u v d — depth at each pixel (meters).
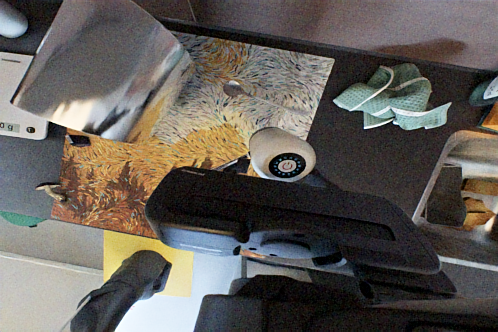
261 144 0.165
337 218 0.116
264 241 0.102
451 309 0.060
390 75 0.287
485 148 0.377
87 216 0.372
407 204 0.346
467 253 0.396
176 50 0.219
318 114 0.333
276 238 0.096
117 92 0.202
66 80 0.181
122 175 0.360
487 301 0.054
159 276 0.556
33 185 0.370
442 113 0.269
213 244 0.096
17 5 0.331
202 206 0.109
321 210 0.117
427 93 0.258
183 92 0.337
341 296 0.064
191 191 0.116
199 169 0.140
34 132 0.339
